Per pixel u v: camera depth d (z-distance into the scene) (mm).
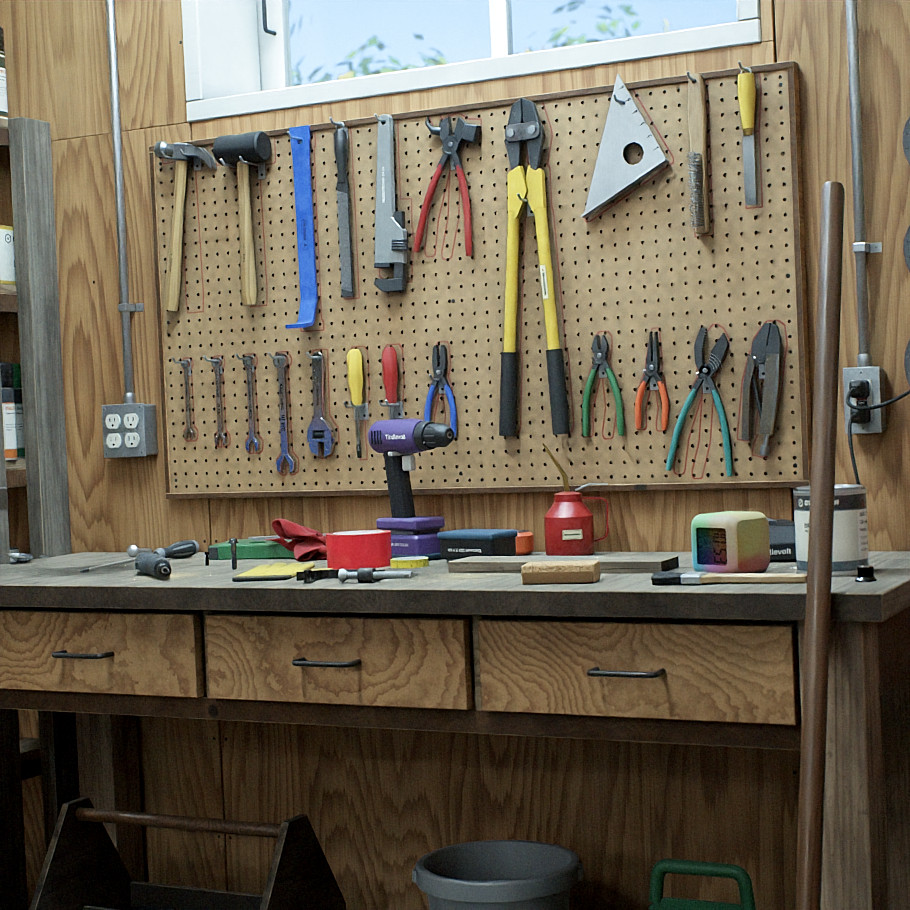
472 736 3205
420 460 3199
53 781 3548
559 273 3055
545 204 3041
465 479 3158
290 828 2985
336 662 2622
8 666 2965
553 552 2970
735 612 2338
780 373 2881
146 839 3560
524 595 2480
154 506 3512
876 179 2819
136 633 2837
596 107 3008
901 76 2793
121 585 2813
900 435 2821
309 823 3040
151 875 3559
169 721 3520
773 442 2892
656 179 2964
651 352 2971
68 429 3603
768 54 2891
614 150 2980
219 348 3391
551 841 3141
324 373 3284
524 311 3089
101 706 2905
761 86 2873
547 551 2987
